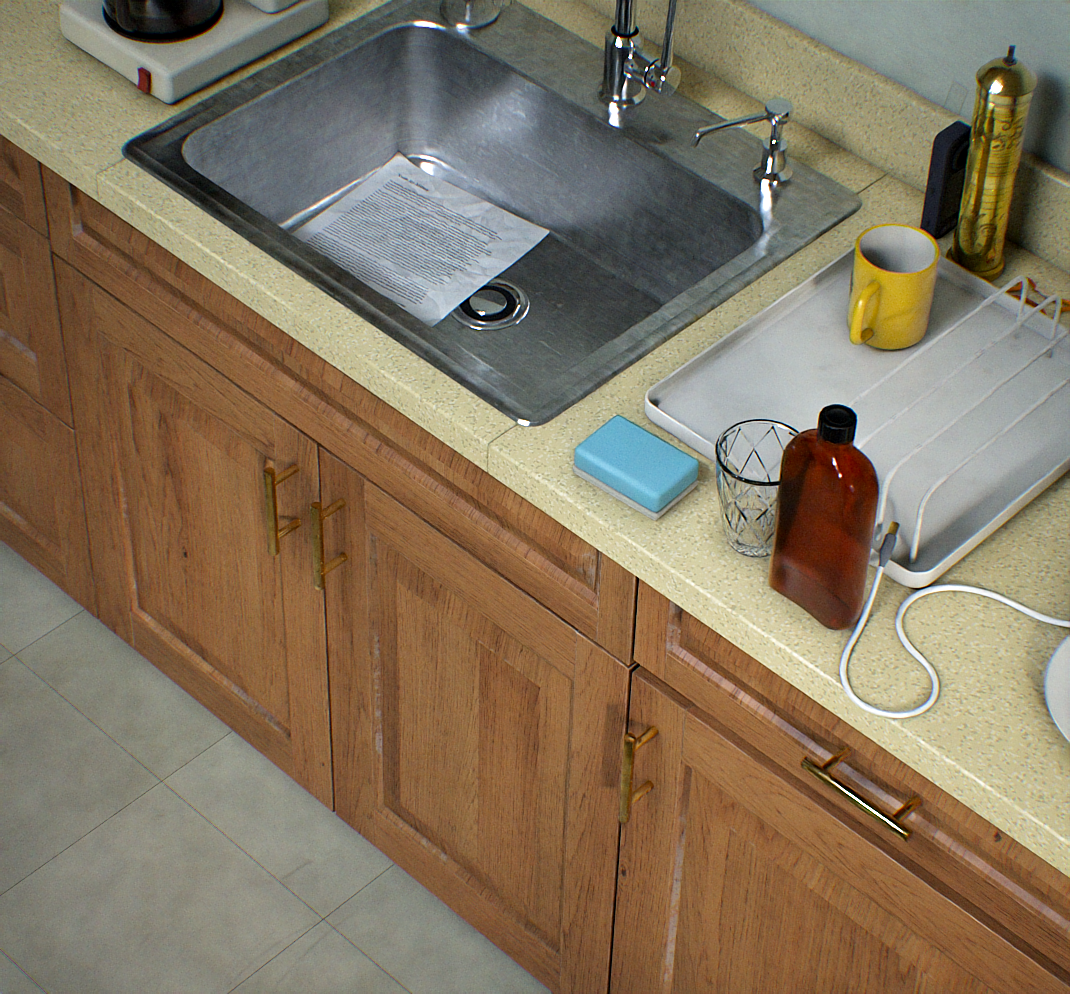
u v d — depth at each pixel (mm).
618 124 2814
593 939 2848
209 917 3170
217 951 3134
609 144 2826
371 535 2773
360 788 3075
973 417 2483
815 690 2262
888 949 2451
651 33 2926
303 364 2697
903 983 2460
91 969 3110
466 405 2481
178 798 3304
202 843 3253
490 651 2708
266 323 2721
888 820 2277
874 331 2536
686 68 2899
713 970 2699
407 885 3214
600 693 2592
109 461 3129
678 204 2790
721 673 2439
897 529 2325
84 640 3496
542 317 2846
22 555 3454
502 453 2435
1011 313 2596
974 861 2294
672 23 2733
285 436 2794
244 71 2871
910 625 2288
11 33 2911
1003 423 2478
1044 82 2577
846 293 2613
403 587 2773
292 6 2879
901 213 2718
